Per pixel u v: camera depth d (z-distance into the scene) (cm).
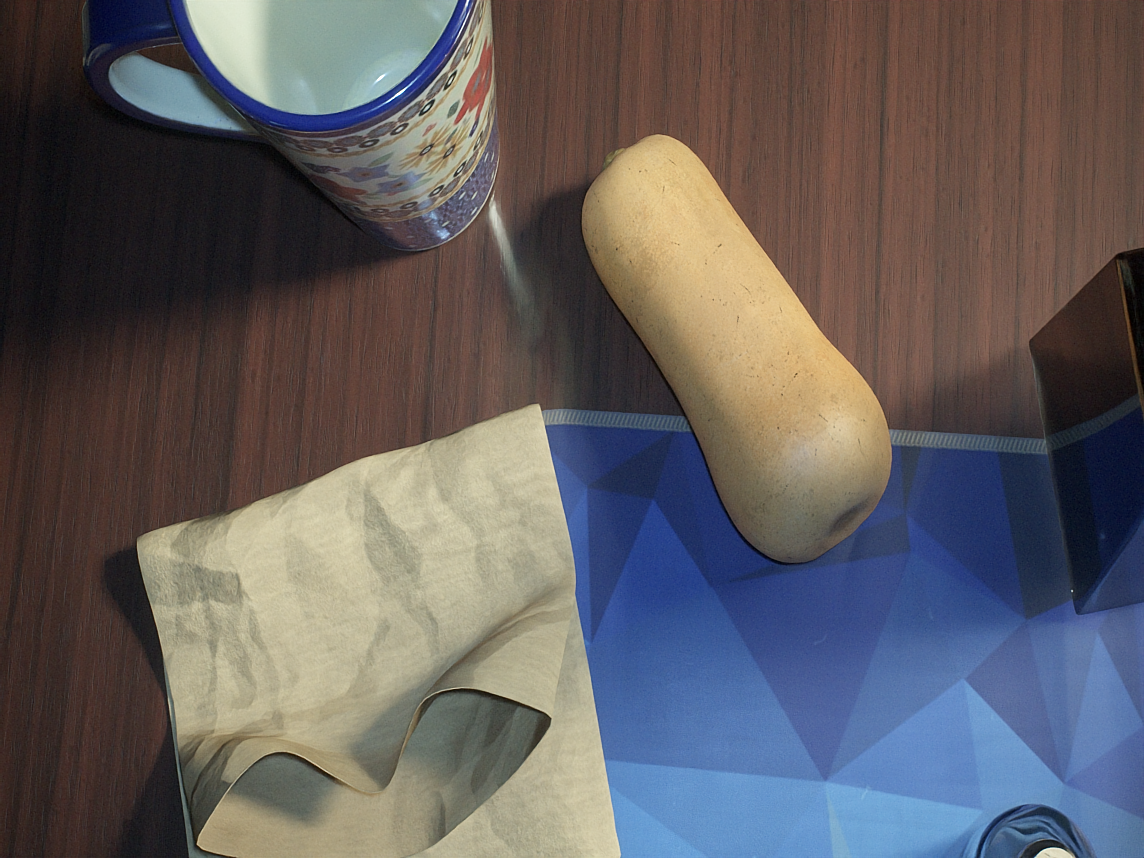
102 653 69.3
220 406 70.5
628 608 67.9
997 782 65.8
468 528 67.5
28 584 70.0
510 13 72.2
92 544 70.1
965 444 67.8
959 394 68.3
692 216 65.4
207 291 71.3
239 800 66.4
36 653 69.5
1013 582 66.9
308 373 70.4
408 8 68.5
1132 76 69.7
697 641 67.5
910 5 70.9
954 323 68.7
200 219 71.8
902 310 68.9
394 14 68.8
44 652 69.5
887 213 69.6
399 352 70.3
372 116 55.2
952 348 68.6
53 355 71.4
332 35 67.9
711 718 67.0
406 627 67.9
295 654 68.1
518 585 67.8
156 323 71.3
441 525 67.5
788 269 69.6
